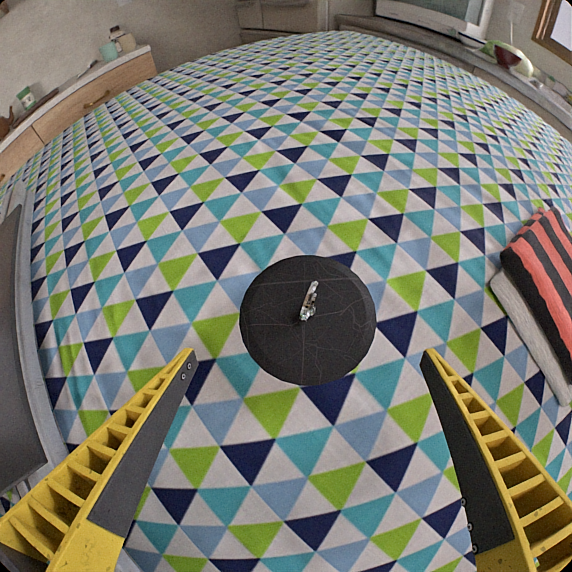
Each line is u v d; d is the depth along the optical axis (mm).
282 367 131
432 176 210
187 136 262
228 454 123
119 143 281
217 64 411
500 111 309
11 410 87
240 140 247
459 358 137
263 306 147
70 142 328
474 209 191
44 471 83
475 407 64
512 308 138
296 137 243
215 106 296
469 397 66
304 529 100
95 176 251
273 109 277
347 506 105
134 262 184
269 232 187
